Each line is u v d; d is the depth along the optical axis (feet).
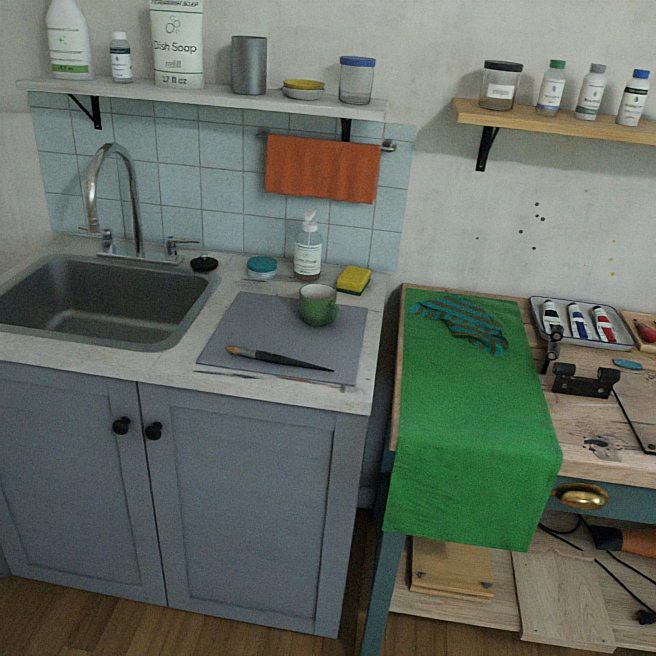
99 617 4.955
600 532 4.980
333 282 4.560
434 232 4.581
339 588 4.278
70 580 4.794
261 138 4.390
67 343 3.554
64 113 4.513
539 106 3.600
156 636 4.851
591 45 3.743
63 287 4.712
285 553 4.198
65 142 4.638
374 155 4.152
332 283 4.543
